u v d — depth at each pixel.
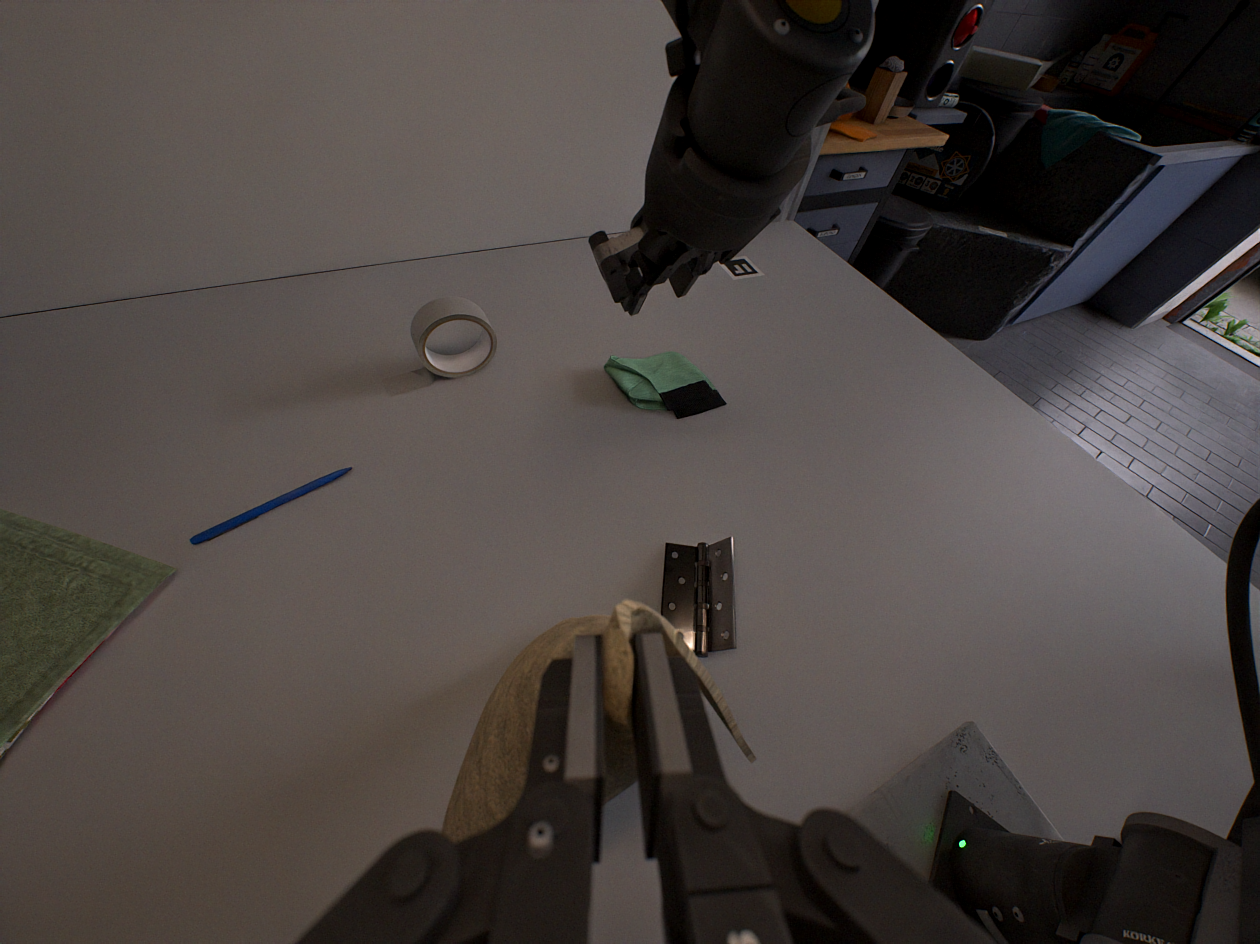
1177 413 1.956
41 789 0.278
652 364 0.569
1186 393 2.059
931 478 0.516
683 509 0.456
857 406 0.579
